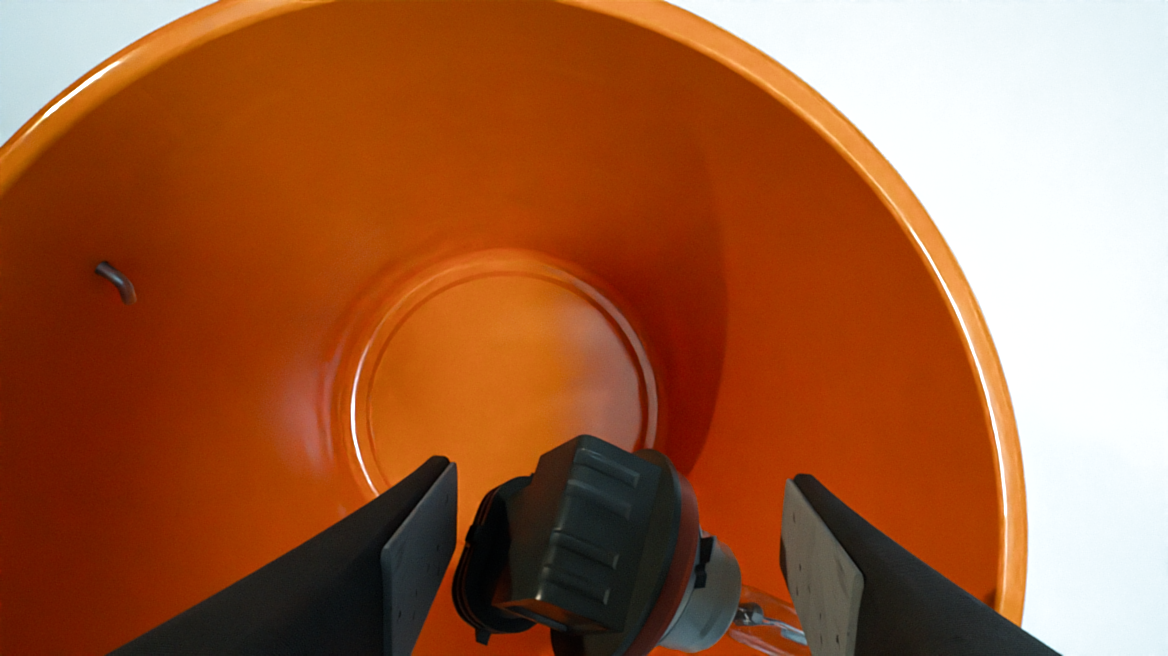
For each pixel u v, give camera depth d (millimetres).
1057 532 469
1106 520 471
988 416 180
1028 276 468
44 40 432
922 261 180
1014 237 467
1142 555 472
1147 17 473
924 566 86
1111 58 472
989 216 466
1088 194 470
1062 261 469
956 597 78
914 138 464
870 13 462
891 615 78
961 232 465
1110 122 471
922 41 464
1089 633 470
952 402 191
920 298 188
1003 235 467
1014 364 467
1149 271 473
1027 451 468
